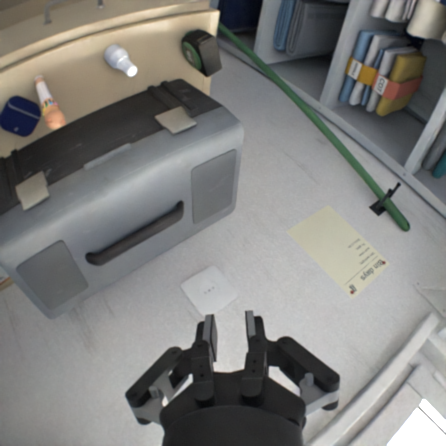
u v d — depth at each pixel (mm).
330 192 884
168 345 573
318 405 182
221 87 1116
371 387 546
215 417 135
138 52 457
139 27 424
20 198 346
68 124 449
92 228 406
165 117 462
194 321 612
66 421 437
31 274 365
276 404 172
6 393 426
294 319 651
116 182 394
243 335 613
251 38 1457
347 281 724
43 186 361
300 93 1115
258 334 237
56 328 537
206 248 714
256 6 1295
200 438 124
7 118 342
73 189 374
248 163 895
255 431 129
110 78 456
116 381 509
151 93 509
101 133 439
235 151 509
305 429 519
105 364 523
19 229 329
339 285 715
